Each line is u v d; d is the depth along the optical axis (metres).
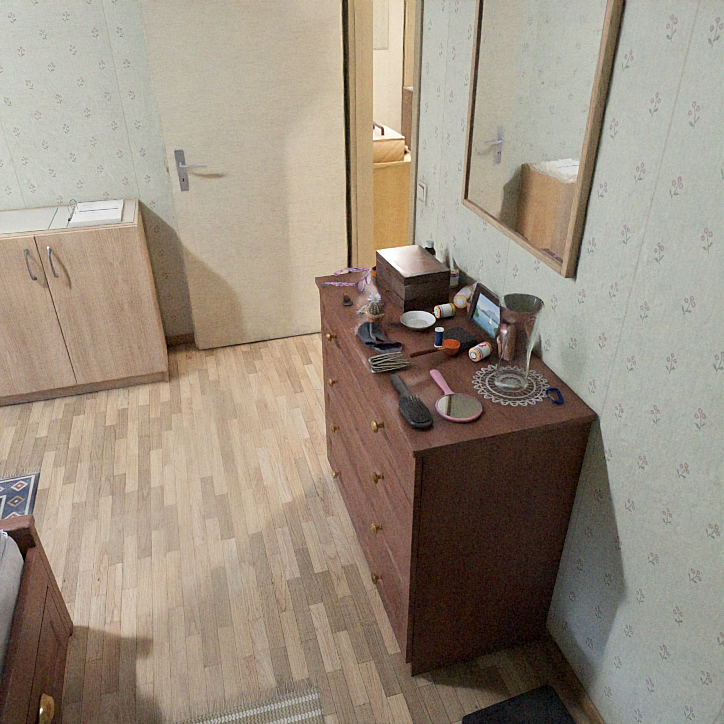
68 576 2.238
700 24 1.077
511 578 1.802
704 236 1.140
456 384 1.652
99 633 2.043
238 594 2.168
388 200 3.614
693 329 1.200
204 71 2.867
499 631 1.924
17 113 2.847
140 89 2.939
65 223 2.852
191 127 2.969
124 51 2.845
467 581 1.749
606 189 1.381
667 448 1.322
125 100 2.944
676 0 1.118
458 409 1.540
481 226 1.988
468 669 1.929
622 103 1.291
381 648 1.991
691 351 1.214
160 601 2.146
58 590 1.962
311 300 3.610
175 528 2.428
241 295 3.470
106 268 2.888
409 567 1.655
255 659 1.962
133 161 3.086
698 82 1.100
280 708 1.826
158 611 2.112
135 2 2.765
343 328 1.918
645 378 1.354
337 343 2.123
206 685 1.892
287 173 3.207
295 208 3.311
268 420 3.010
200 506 2.527
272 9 2.821
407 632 1.791
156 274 3.401
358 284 2.185
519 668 1.931
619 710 1.656
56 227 2.807
